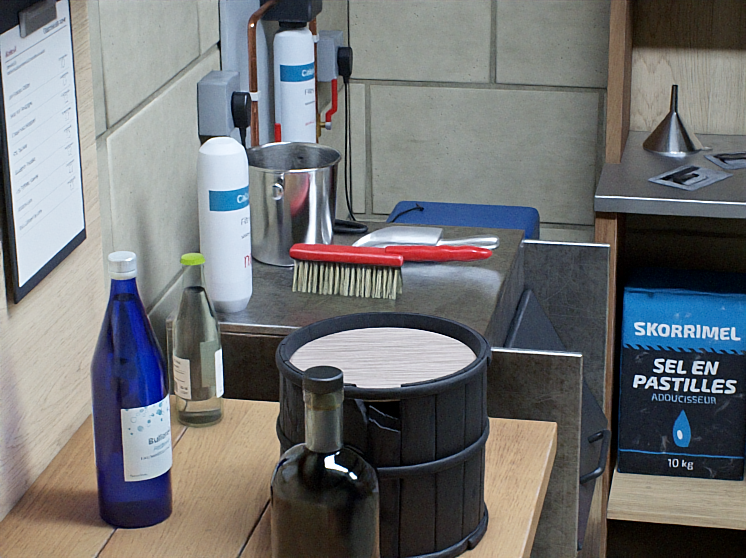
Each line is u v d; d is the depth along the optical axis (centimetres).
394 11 390.1
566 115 390.4
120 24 251.6
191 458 229.0
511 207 389.8
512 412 252.7
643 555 386.7
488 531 210.7
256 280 271.8
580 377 249.2
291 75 319.4
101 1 244.1
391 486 198.7
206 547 207.7
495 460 227.8
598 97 388.2
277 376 257.6
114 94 250.8
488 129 394.6
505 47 388.1
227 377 259.0
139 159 262.5
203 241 256.8
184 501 218.2
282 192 270.2
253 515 214.8
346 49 362.3
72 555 206.2
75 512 215.8
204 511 215.8
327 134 379.8
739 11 375.4
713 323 371.2
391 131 398.8
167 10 271.3
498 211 387.3
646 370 376.5
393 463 197.8
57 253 222.5
